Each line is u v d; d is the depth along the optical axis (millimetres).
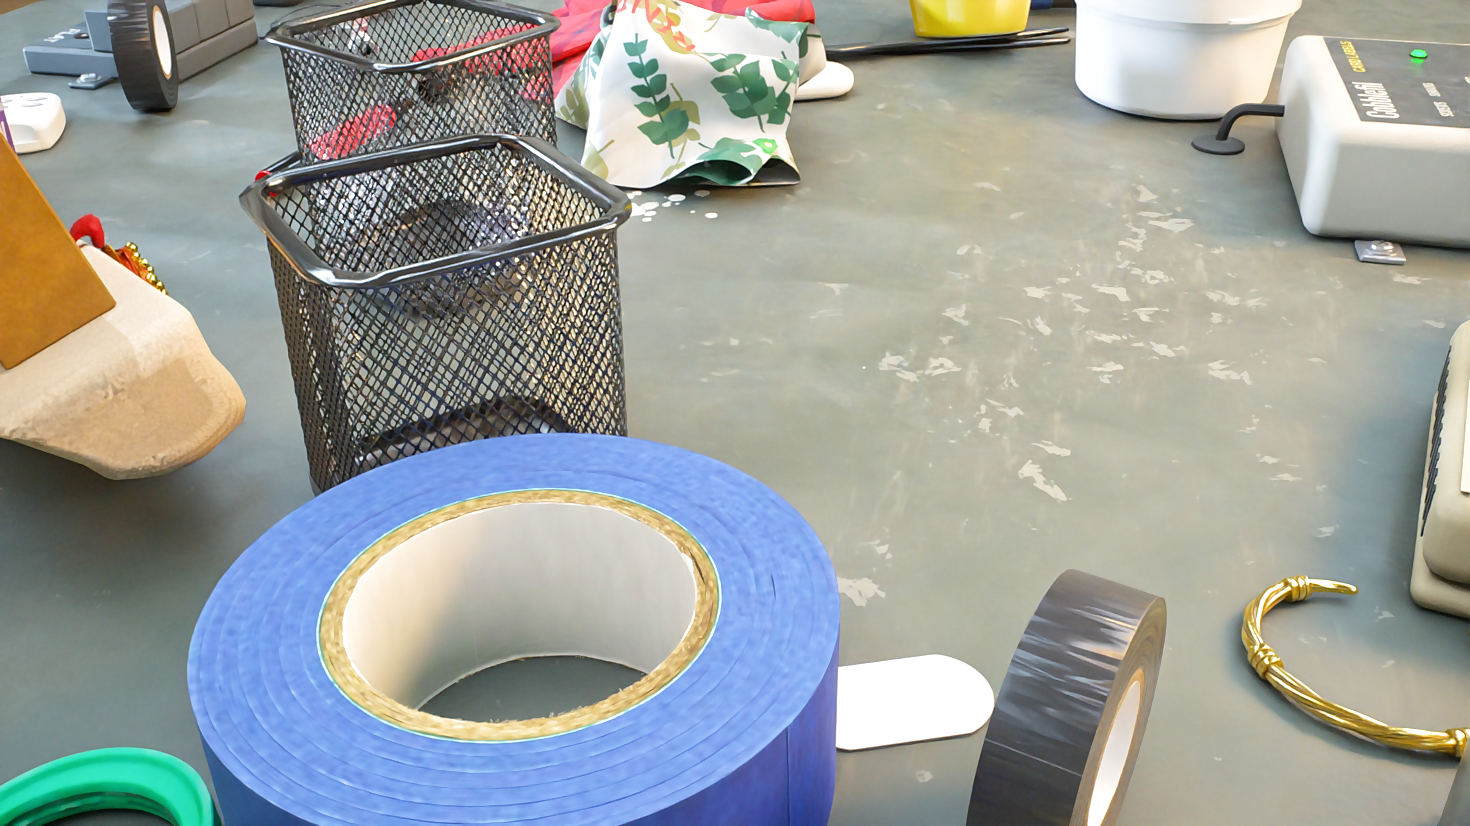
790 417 465
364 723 270
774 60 629
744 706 272
